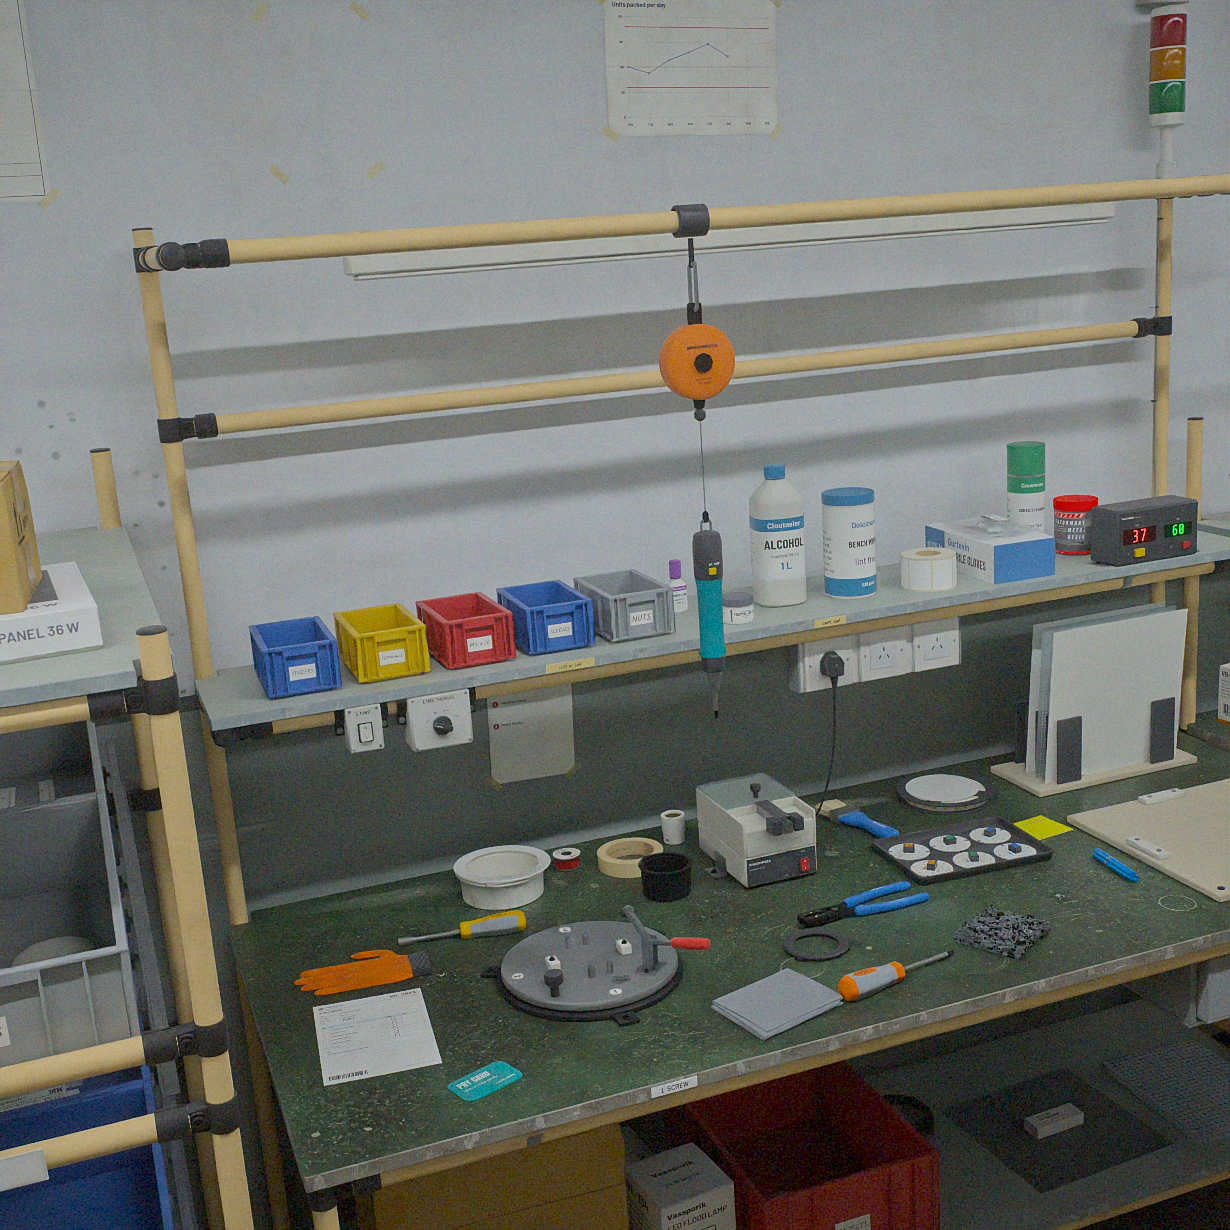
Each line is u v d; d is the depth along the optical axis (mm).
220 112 2186
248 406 2285
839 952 2118
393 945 2253
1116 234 2763
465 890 2367
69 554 1997
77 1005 1485
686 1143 2527
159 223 2188
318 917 2367
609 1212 2196
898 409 2679
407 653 2180
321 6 2204
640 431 2515
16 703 1372
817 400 2619
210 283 2229
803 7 2463
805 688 2433
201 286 2226
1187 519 2579
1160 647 2674
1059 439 2812
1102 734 2683
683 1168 2302
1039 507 2632
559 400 2455
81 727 2196
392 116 2271
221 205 2212
